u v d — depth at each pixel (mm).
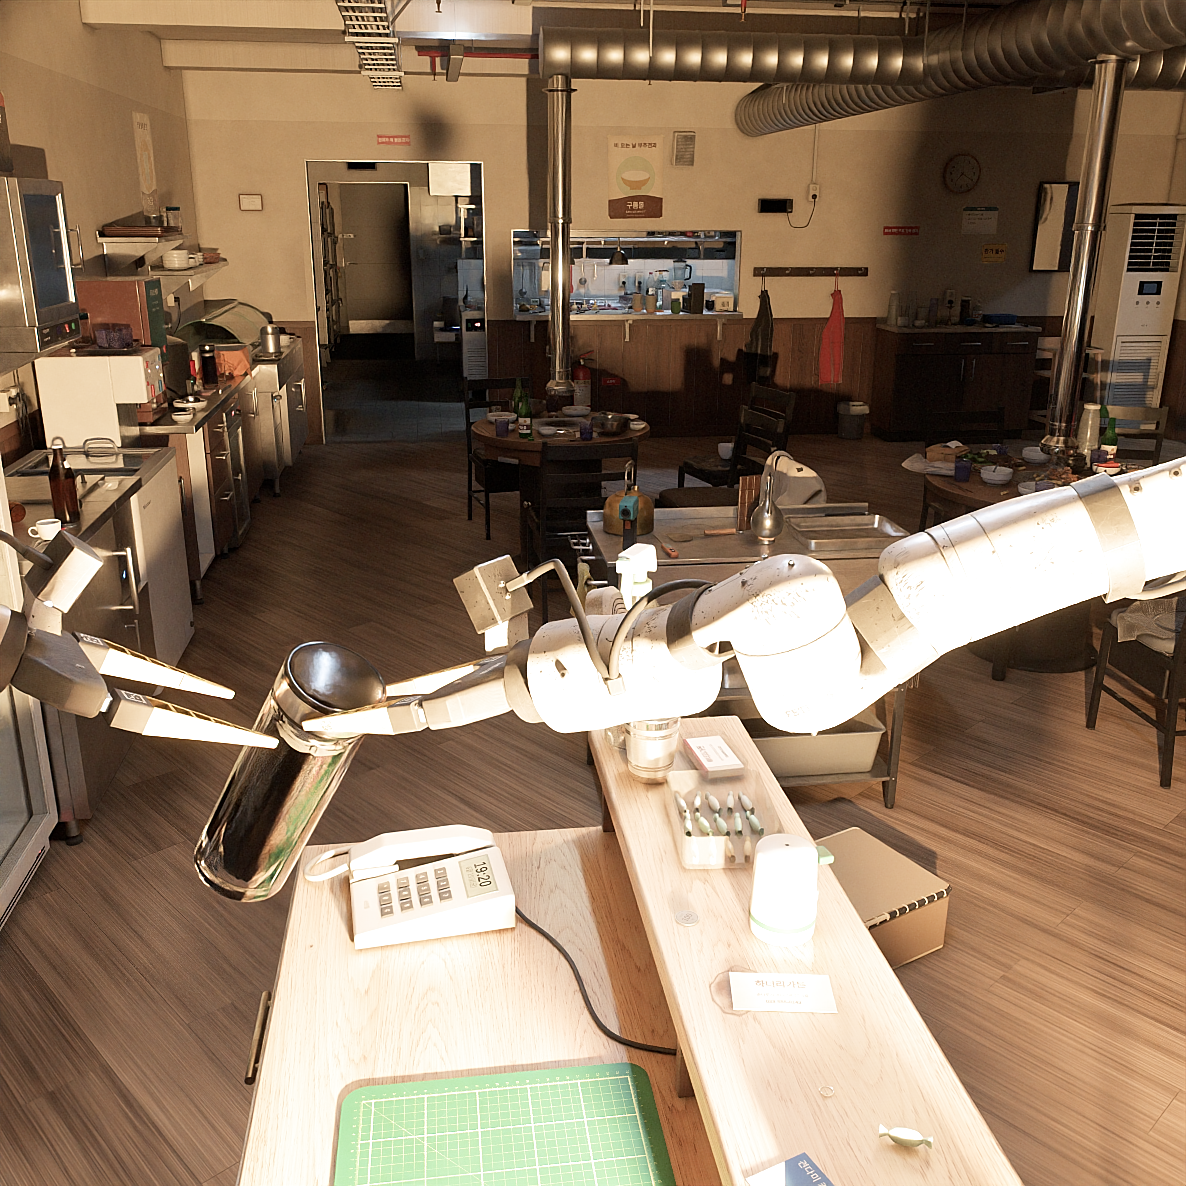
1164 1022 2616
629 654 694
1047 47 4309
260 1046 1332
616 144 8524
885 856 2954
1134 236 9014
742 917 1121
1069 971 2789
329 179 13058
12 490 3681
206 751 3885
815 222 8907
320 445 8874
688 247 13851
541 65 5184
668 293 9265
